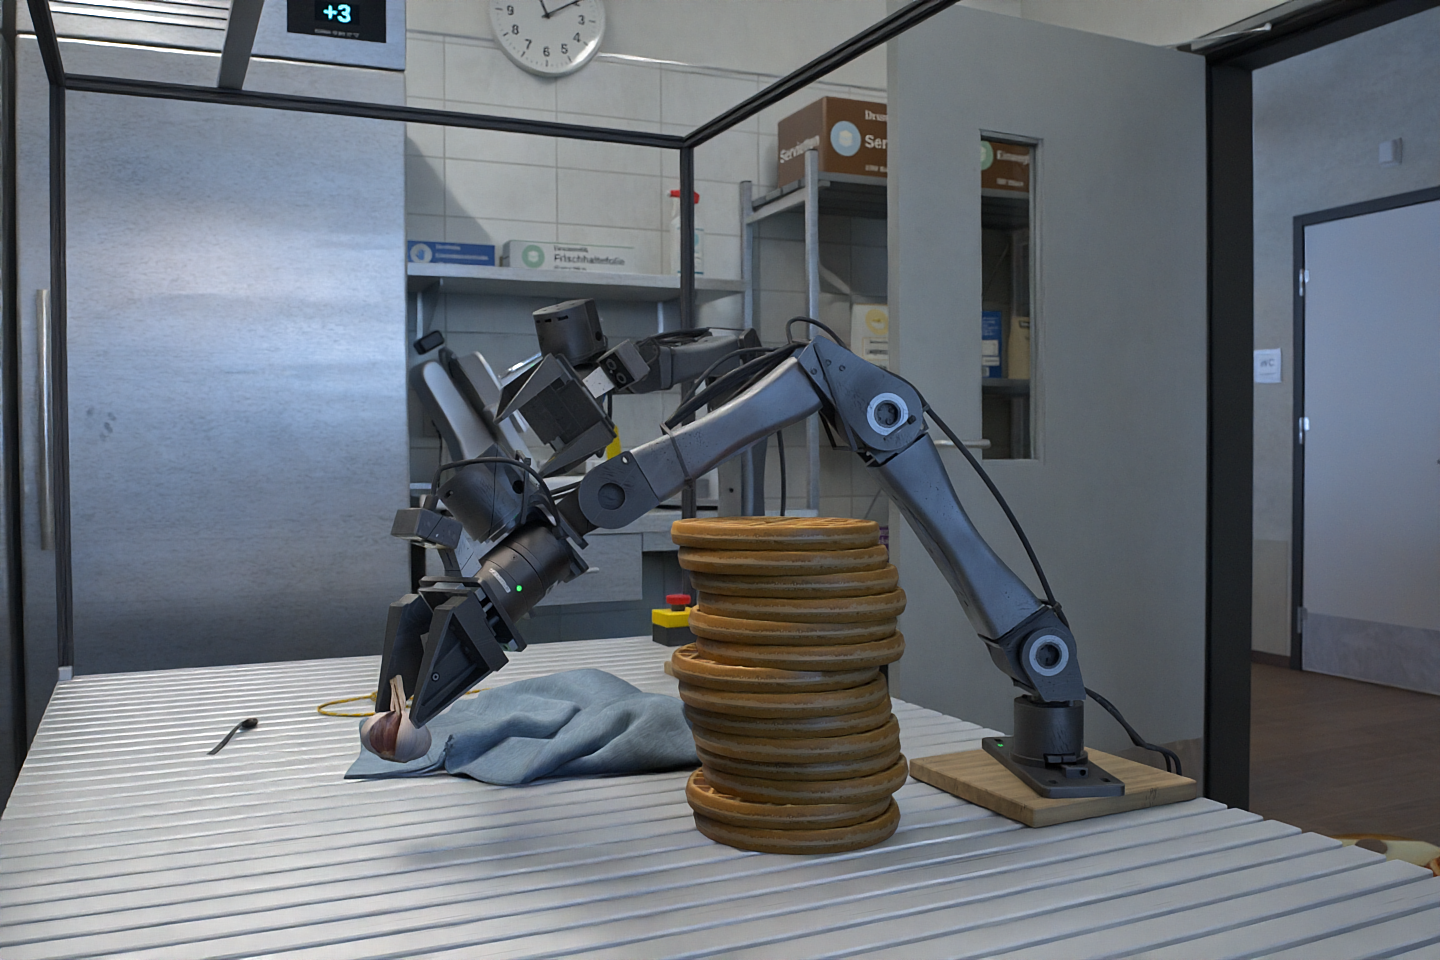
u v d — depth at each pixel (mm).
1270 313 5746
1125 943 778
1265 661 5792
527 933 808
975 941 785
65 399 1711
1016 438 3844
